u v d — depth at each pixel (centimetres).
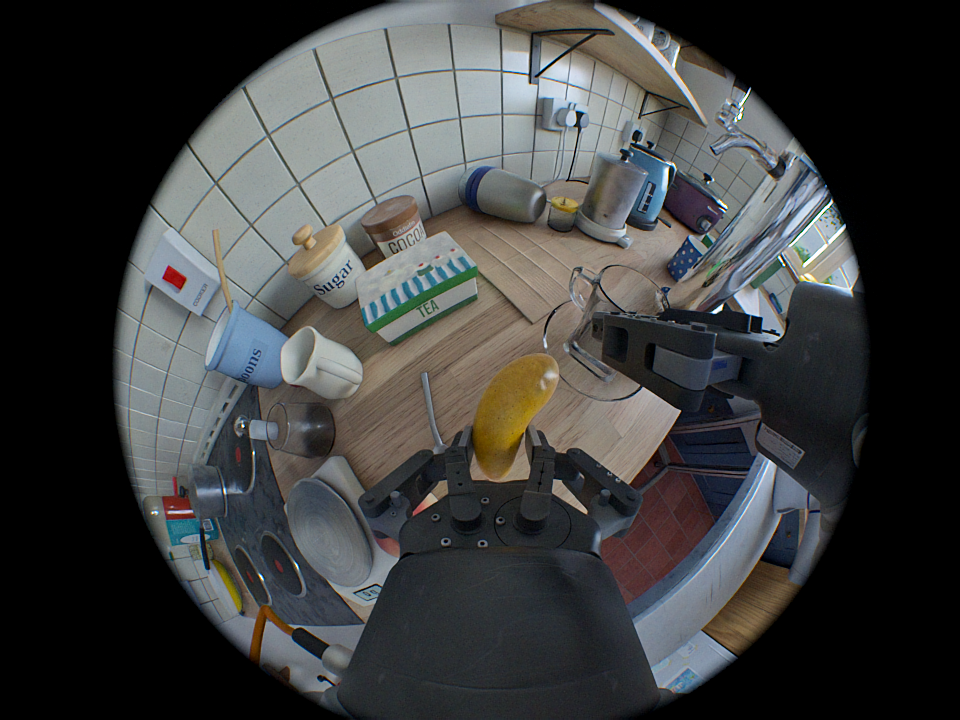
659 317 7.3
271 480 18.9
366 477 20.2
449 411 22.9
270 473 19.3
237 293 15.8
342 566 12.0
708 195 23.7
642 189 26.2
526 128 24.7
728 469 41.2
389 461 21.0
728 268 11.7
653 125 26.2
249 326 16.3
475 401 23.2
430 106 14.0
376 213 23.2
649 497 88.3
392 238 25.1
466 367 24.6
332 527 13.8
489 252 30.7
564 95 17.0
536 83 13.4
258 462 19.7
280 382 24.3
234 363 14.2
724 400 48.4
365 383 24.3
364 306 20.0
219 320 13.2
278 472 19.4
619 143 34.9
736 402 39.9
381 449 21.5
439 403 23.2
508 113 20.1
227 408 21.5
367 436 22.0
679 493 85.6
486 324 26.5
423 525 6.1
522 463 20.7
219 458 18.3
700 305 18.5
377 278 21.4
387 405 23.3
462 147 24.7
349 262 23.9
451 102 14.6
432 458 11.2
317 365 16.0
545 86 14.4
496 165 31.9
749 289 31.3
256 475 18.7
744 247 8.3
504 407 13.4
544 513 6.0
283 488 18.5
